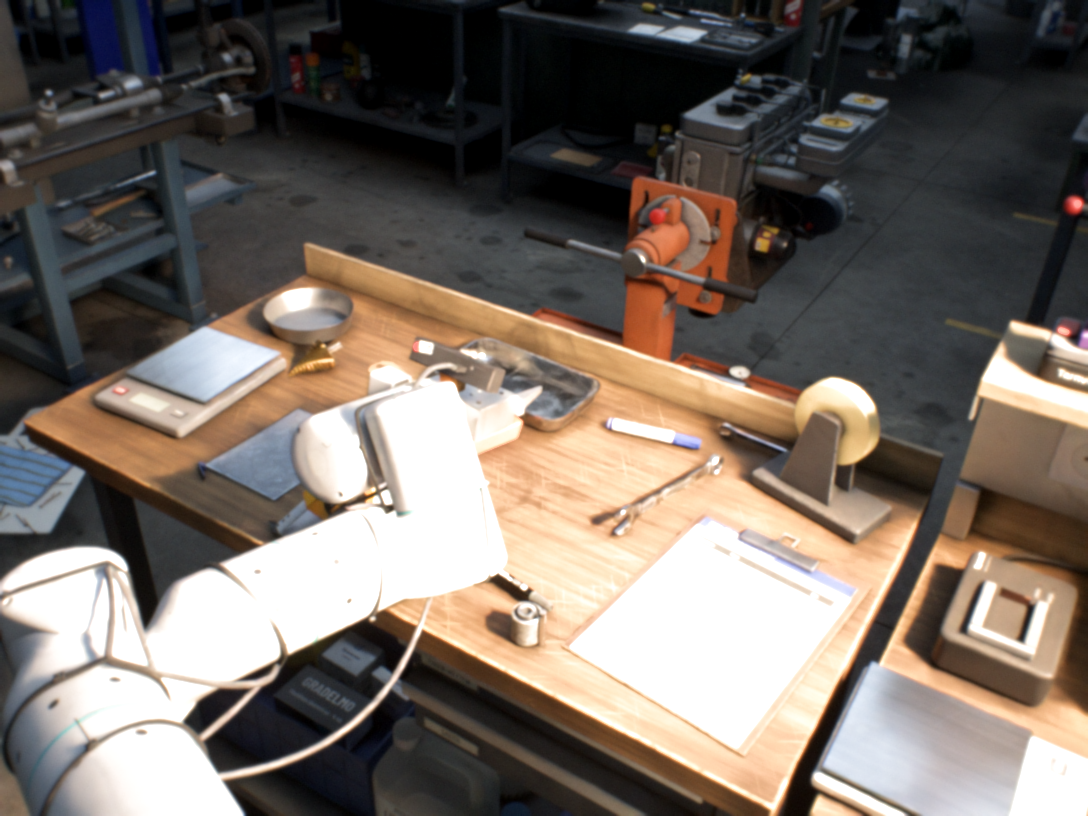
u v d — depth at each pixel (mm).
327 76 5521
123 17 3456
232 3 4856
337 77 5342
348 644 1958
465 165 4929
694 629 1151
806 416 1308
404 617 1158
